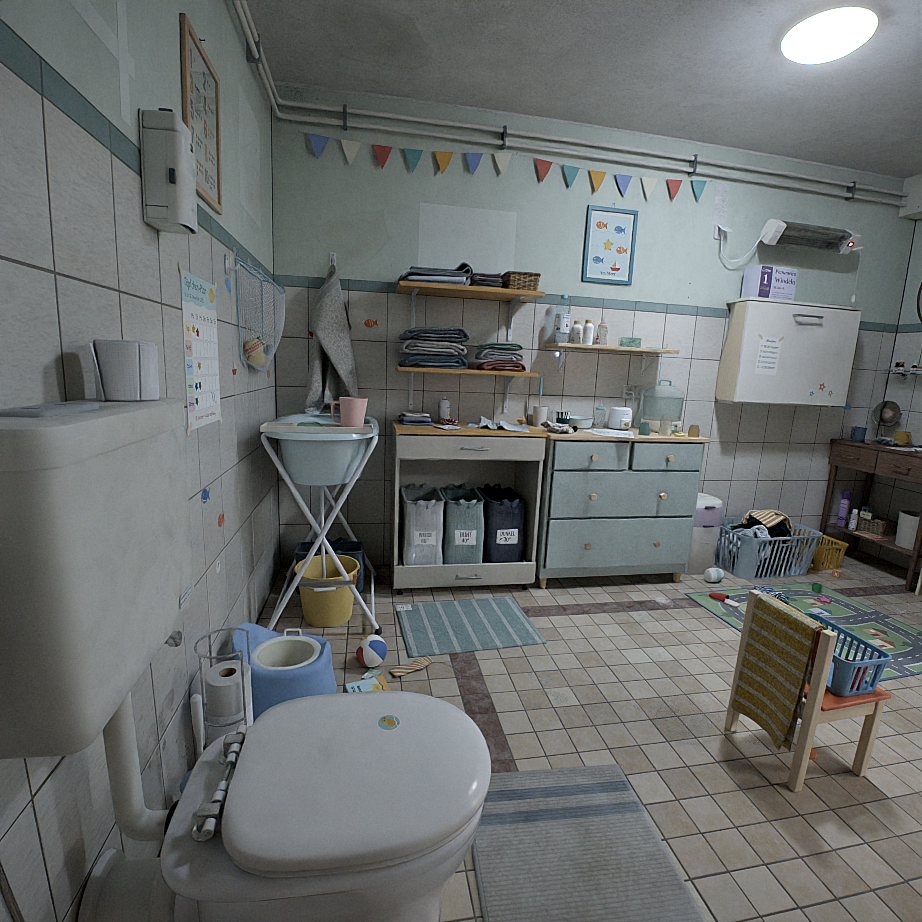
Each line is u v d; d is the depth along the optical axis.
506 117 2.479
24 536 0.511
